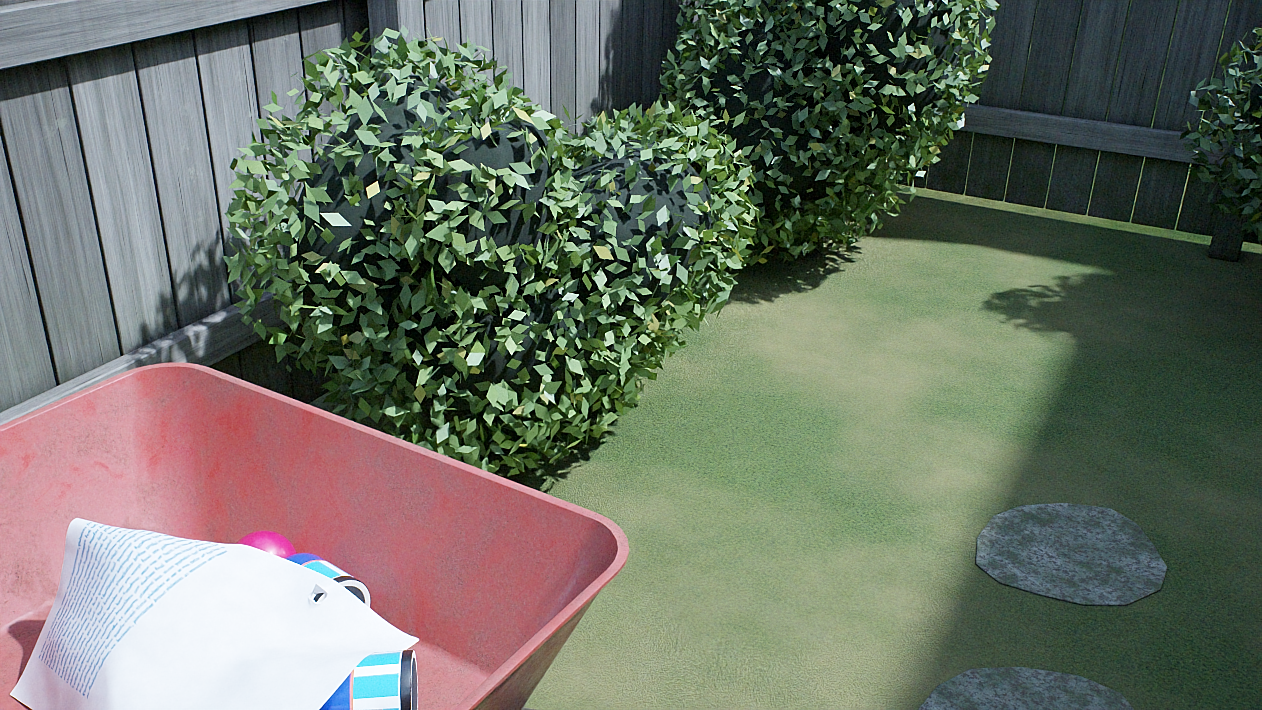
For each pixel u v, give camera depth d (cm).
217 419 162.7
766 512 251.1
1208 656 213.8
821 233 351.7
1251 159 332.7
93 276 220.9
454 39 300.3
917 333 332.3
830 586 229.0
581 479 261.0
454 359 212.1
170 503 163.9
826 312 343.7
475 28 307.1
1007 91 410.4
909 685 205.0
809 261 378.8
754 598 225.1
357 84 238.2
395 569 147.9
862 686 204.4
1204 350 326.4
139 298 231.3
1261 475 269.1
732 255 255.4
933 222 413.6
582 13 351.9
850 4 315.9
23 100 200.9
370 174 216.7
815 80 324.6
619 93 383.0
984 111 412.7
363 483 150.4
